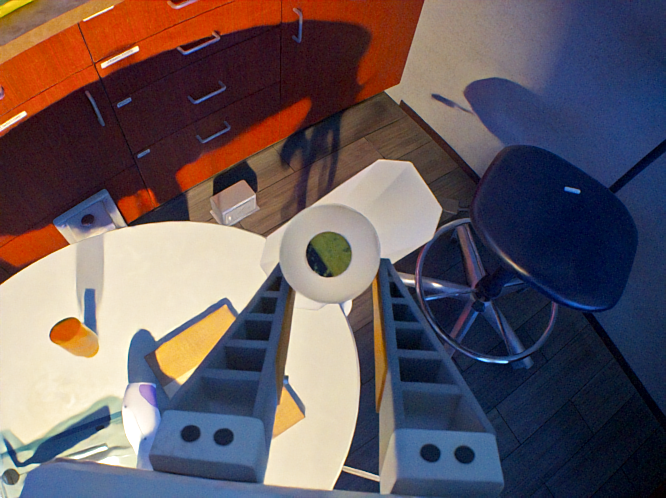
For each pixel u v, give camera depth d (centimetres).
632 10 80.8
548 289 85.1
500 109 128.0
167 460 9.6
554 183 90.1
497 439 135.1
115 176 125.7
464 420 10.2
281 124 147.9
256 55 113.4
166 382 58.1
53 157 105.9
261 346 12.0
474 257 138.4
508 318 145.5
